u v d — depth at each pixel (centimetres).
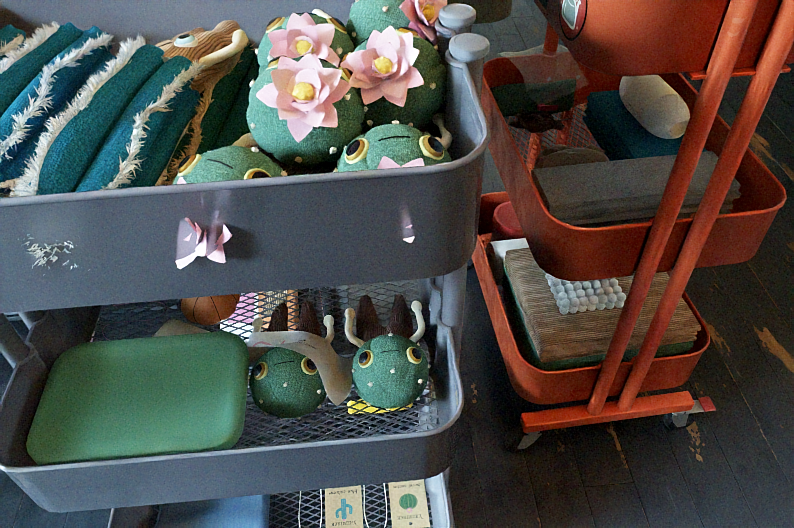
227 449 53.0
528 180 79.3
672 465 102.3
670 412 101.1
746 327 122.1
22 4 54.4
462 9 45.6
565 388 94.9
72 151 37.0
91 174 36.8
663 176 81.5
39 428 57.3
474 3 58.8
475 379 115.1
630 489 99.6
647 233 74.1
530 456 104.1
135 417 58.2
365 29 47.6
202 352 63.4
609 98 98.3
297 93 38.8
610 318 93.9
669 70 57.9
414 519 85.3
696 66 58.0
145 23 56.6
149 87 42.4
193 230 35.5
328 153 42.0
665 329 84.8
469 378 115.3
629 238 73.3
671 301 80.6
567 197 78.9
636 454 103.8
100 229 34.9
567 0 60.2
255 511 84.6
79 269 36.8
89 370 62.1
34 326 63.1
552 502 98.5
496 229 118.3
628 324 82.8
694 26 55.1
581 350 92.5
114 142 38.5
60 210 33.7
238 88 51.2
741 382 113.2
